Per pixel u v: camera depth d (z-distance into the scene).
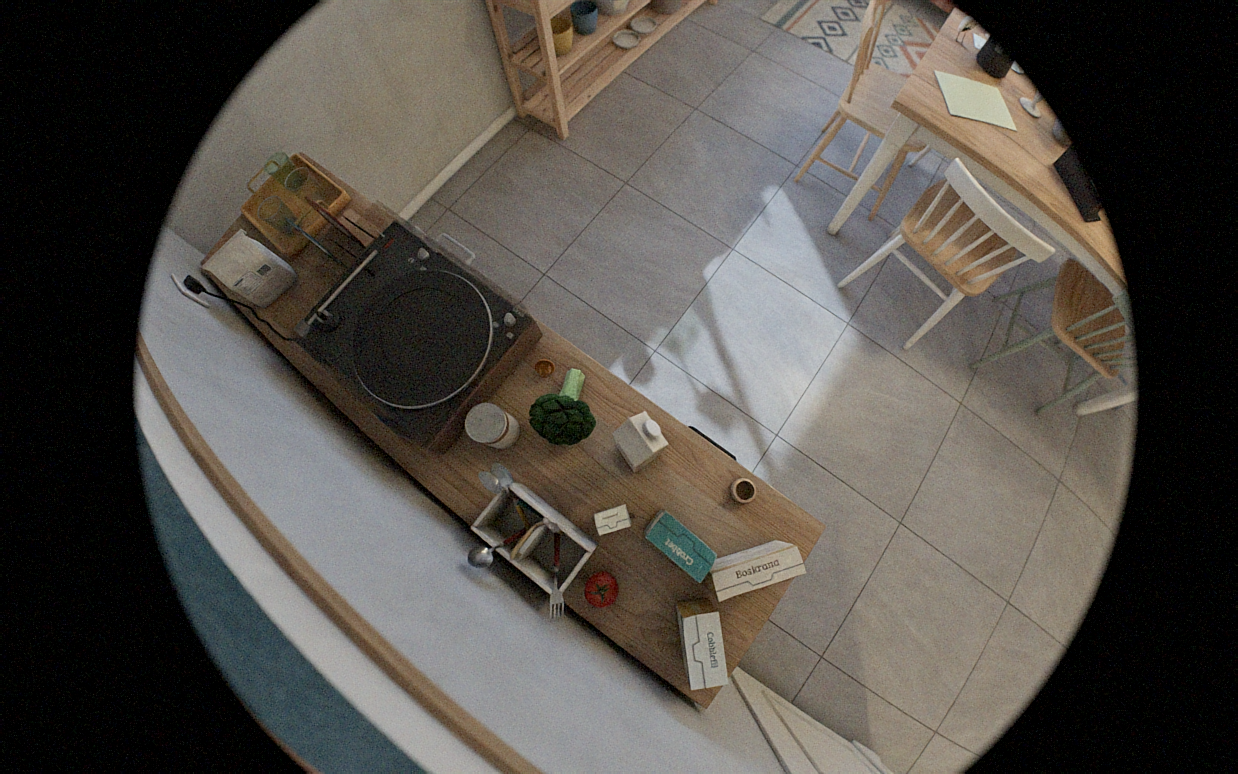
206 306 0.837
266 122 1.174
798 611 1.563
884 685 1.490
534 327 0.892
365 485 0.710
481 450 0.910
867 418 1.743
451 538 0.782
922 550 1.613
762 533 0.871
